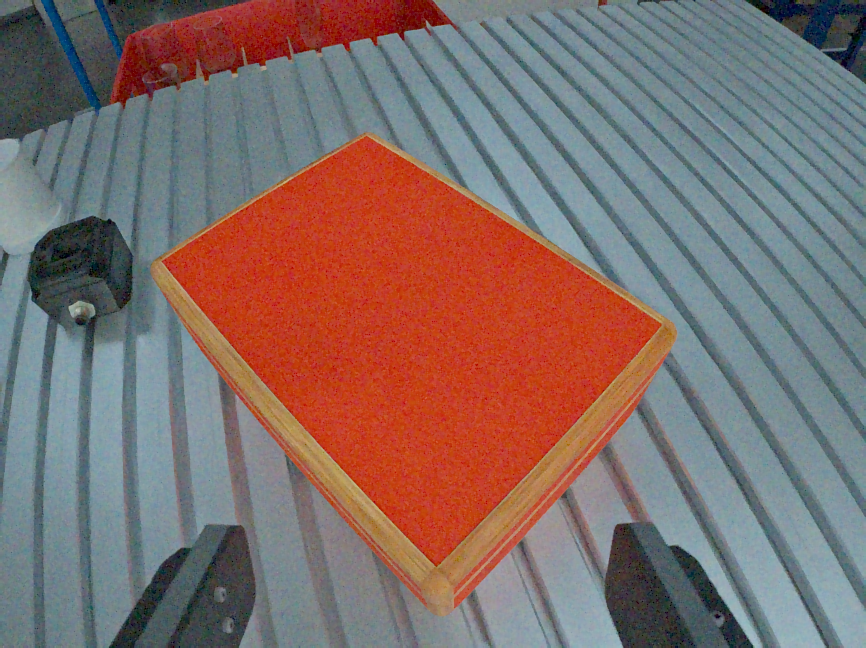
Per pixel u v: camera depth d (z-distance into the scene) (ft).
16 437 1.062
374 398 0.757
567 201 1.444
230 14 3.237
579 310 0.837
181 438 1.105
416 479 0.686
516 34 2.059
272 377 0.782
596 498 0.968
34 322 1.259
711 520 0.933
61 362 1.182
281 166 1.641
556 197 1.488
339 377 0.779
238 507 0.984
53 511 0.963
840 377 1.090
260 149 1.637
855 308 1.212
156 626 0.236
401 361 0.792
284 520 0.961
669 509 0.947
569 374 0.770
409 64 1.923
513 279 0.878
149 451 1.045
